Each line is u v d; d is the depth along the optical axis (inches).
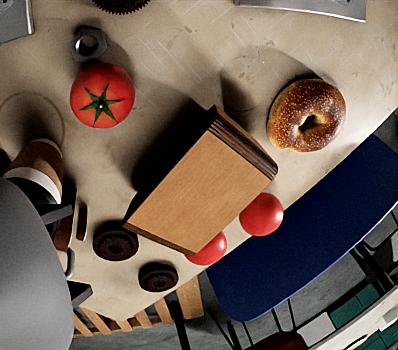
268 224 13.42
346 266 86.10
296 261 18.88
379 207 16.32
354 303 94.99
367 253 45.17
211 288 70.33
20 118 9.80
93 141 11.23
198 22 9.58
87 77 8.30
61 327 2.88
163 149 12.23
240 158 9.68
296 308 93.68
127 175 12.50
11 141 10.18
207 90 11.21
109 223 13.74
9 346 2.00
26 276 2.52
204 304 74.37
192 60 10.38
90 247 14.34
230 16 9.67
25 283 2.48
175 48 9.97
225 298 20.73
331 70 11.86
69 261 11.95
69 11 8.17
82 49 9.11
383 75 12.62
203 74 10.80
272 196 13.79
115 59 9.66
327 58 11.47
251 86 11.53
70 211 4.19
